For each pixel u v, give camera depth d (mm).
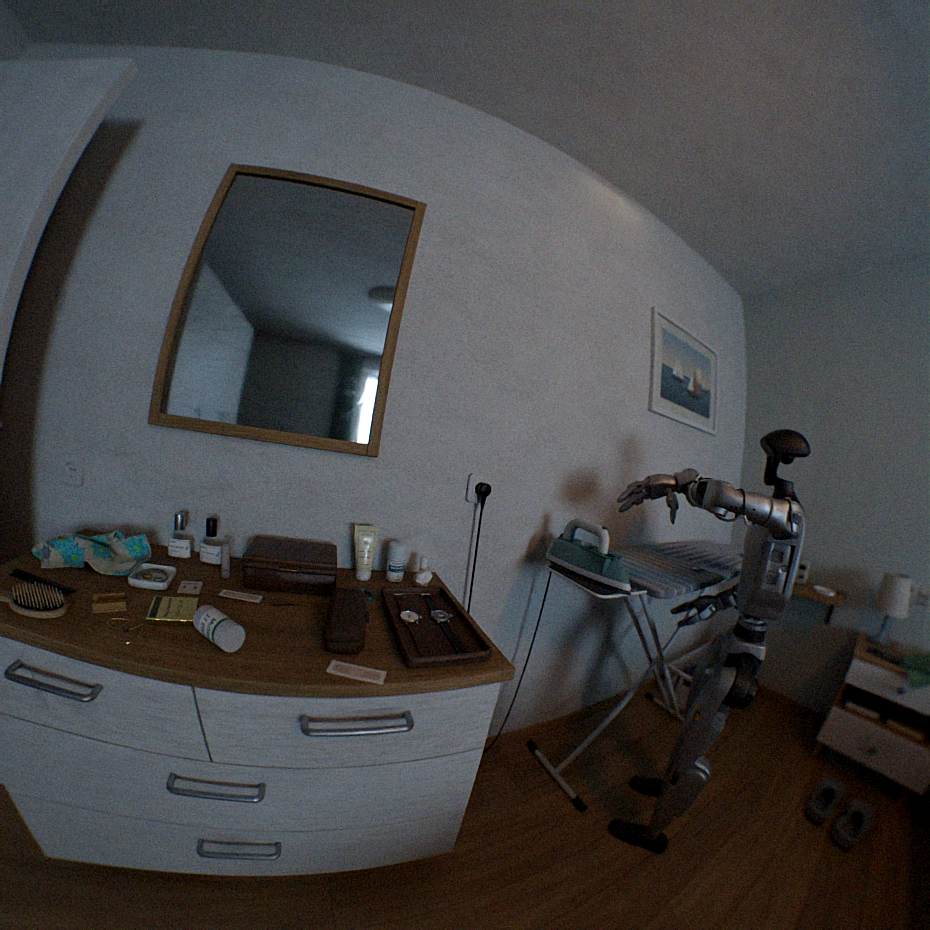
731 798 576
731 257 1295
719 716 503
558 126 883
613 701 1249
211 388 643
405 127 776
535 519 1004
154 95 440
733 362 1524
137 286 546
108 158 430
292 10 418
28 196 235
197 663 312
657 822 504
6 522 394
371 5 443
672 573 809
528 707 1056
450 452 889
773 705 1006
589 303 1059
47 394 456
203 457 653
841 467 1024
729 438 1510
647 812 621
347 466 789
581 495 1072
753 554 591
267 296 678
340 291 746
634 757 896
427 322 847
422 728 430
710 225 1143
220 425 649
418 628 555
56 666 208
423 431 859
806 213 777
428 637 529
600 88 668
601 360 1085
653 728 1052
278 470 726
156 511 605
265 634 433
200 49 456
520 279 949
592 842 544
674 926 241
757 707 1030
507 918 331
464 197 866
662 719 1104
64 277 442
